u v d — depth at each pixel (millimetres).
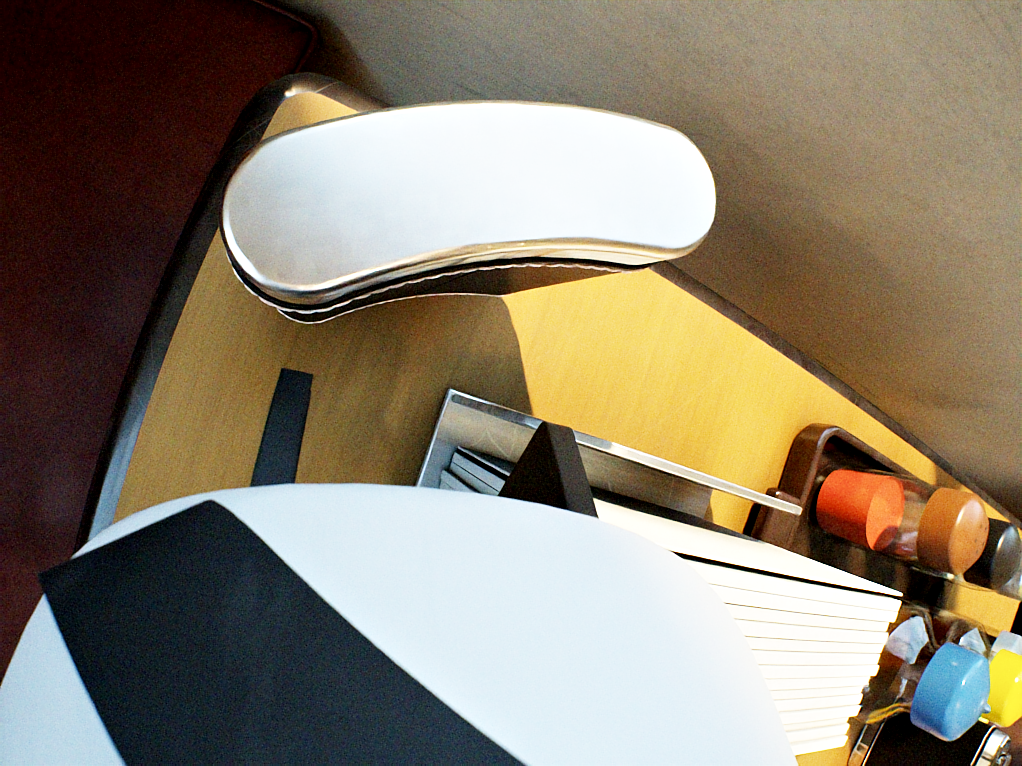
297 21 397
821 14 251
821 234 478
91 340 354
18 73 308
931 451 298
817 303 627
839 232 460
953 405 736
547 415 185
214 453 145
